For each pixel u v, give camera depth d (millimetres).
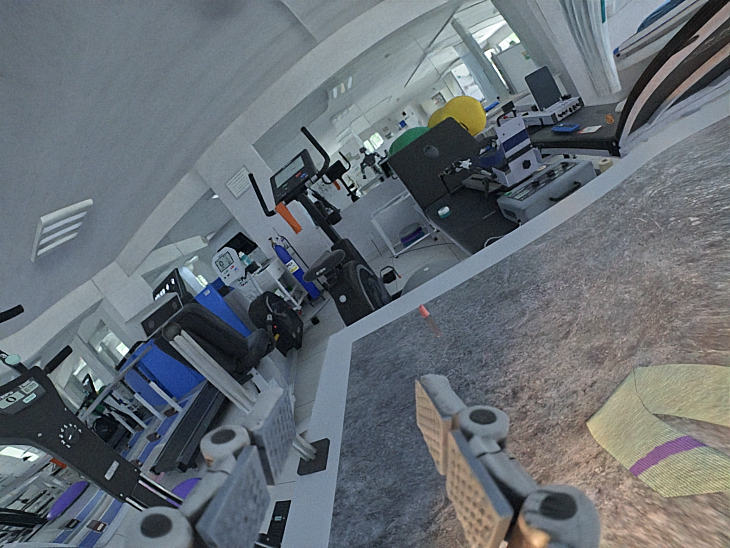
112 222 2837
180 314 1352
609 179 503
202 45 1494
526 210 886
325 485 386
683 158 357
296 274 3474
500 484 51
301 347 2773
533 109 1968
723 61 711
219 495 55
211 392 2803
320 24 2178
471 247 1145
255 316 2456
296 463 1439
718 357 168
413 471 323
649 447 154
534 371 327
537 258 499
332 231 1831
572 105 1593
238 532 53
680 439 148
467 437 72
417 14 2300
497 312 463
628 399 198
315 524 330
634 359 226
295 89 2816
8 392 520
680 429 152
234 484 59
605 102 2291
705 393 157
